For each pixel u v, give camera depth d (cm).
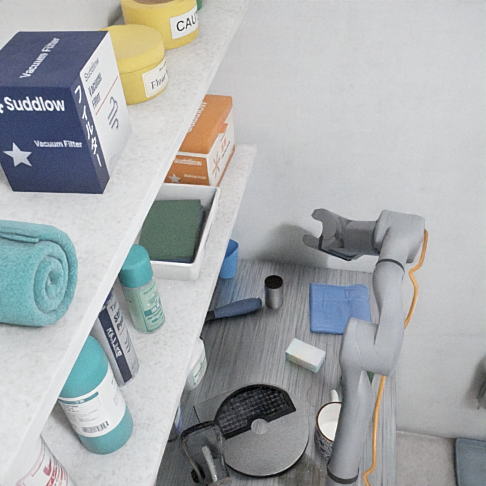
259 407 112.5
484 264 130.9
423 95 103.3
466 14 91.4
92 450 66.9
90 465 66.8
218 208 101.0
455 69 98.5
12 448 35.4
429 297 143.1
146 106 66.5
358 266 140.1
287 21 98.3
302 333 126.6
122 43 66.2
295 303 133.2
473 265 131.9
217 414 111.5
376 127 110.2
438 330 152.1
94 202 53.4
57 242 41.4
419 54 97.8
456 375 165.6
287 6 96.4
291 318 130.0
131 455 67.5
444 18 92.6
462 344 154.4
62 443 69.1
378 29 96.1
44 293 39.3
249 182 127.3
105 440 65.0
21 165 52.7
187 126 65.1
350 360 70.0
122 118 59.0
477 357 157.3
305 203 128.5
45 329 42.3
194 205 97.6
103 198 53.8
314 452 106.0
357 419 75.0
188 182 101.2
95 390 58.1
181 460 106.3
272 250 142.3
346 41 98.8
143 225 94.5
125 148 60.1
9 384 38.9
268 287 132.7
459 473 183.5
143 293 74.5
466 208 120.1
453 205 120.3
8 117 48.8
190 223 94.2
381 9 93.6
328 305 130.8
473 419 181.5
